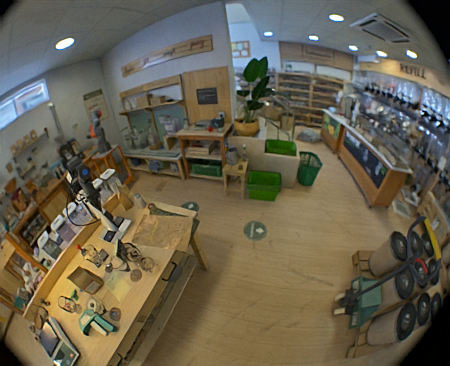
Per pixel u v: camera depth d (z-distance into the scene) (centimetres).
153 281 58.1
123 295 50.9
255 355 63.6
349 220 149.0
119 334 34.3
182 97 223.4
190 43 165.4
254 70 145.9
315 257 127.2
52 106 153.6
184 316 101.3
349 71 266.2
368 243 112.8
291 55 323.4
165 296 101.0
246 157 204.5
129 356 48.2
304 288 104.7
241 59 400.3
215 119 205.7
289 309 92.5
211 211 204.7
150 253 70.7
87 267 60.8
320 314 77.6
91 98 237.1
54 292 40.9
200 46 165.1
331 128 287.2
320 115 383.8
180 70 199.7
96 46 152.7
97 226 85.5
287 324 81.2
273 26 199.5
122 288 53.9
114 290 52.4
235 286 122.3
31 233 114.1
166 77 207.1
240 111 314.3
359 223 139.7
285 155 195.8
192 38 160.7
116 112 301.1
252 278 126.2
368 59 169.7
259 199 209.2
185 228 82.2
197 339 82.3
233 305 107.1
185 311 105.4
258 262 139.0
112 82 251.3
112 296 49.6
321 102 356.5
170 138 265.2
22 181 123.4
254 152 208.9
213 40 155.7
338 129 253.7
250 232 170.4
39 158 156.0
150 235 79.8
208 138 205.9
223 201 217.0
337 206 172.8
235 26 328.6
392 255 54.9
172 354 68.7
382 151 124.8
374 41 81.6
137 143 283.9
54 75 136.8
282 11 123.7
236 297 113.1
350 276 94.3
